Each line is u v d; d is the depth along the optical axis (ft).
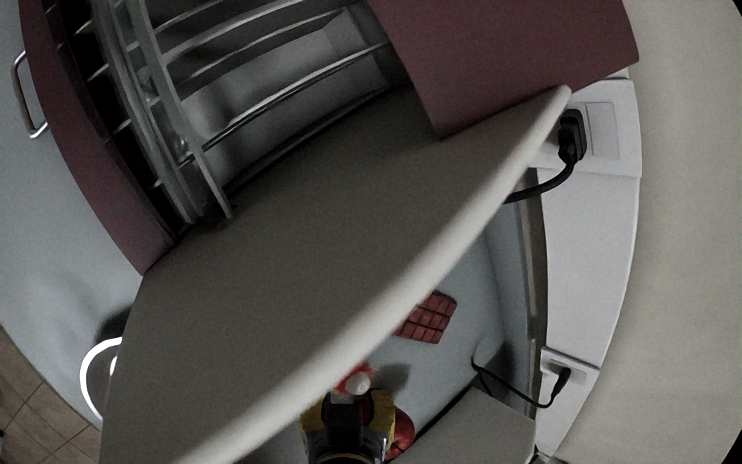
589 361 0.930
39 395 1.859
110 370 0.566
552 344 1.127
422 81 0.206
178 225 0.565
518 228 1.141
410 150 0.247
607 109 0.450
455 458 1.124
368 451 0.481
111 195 0.399
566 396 1.197
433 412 1.414
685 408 0.415
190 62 0.383
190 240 0.435
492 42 0.191
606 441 1.148
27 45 0.200
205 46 0.361
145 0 0.271
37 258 0.436
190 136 0.313
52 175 0.447
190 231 0.507
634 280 0.721
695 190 0.369
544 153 0.692
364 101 0.666
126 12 0.261
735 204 0.207
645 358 0.731
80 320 0.524
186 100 0.569
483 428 1.218
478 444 1.141
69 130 0.326
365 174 0.252
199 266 0.288
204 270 0.267
